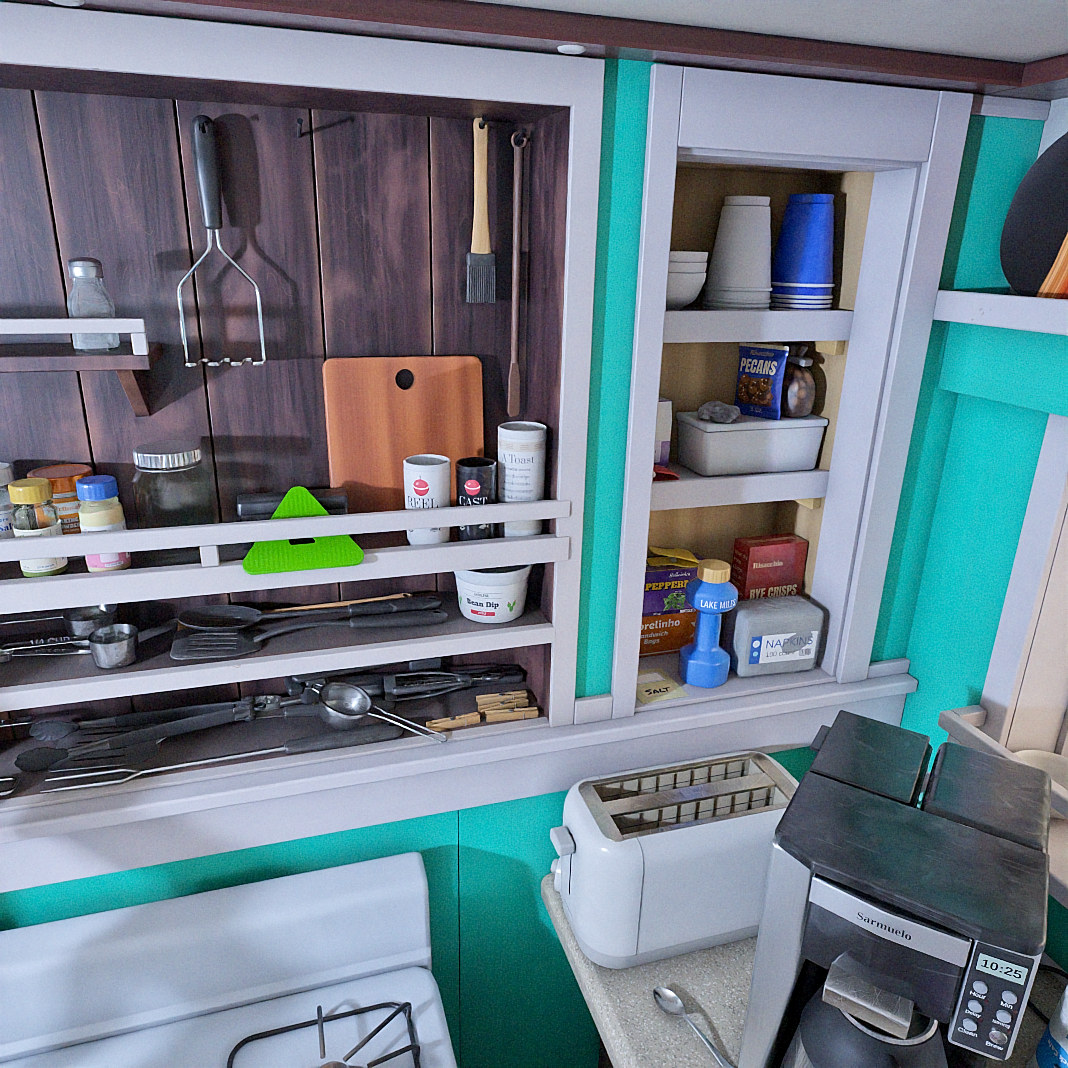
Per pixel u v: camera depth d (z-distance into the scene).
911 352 1.061
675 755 1.162
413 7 0.724
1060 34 0.805
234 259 0.930
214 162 0.864
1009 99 0.993
